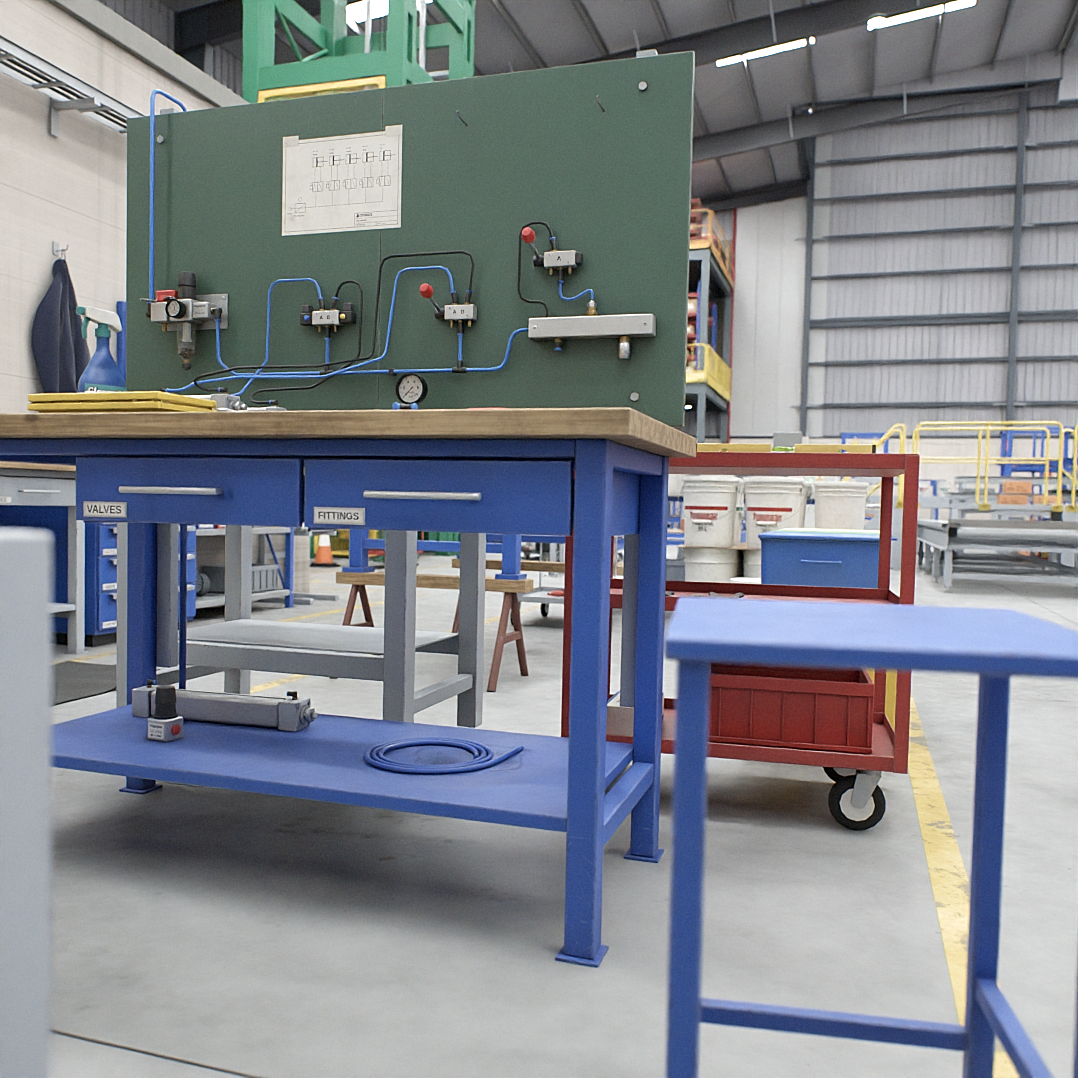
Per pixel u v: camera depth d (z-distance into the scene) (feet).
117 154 17.937
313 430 5.236
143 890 5.883
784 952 5.248
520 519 5.105
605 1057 4.208
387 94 7.068
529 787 5.626
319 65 39.237
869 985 4.903
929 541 36.391
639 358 6.572
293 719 6.845
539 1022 4.481
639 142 6.524
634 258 6.560
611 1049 4.272
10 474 13.355
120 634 8.750
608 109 6.581
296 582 24.179
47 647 1.602
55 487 14.090
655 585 6.496
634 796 5.979
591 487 4.983
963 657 2.279
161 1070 4.040
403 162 7.048
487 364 6.903
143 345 7.781
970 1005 3.273
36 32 16.110
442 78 78.565
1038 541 37.251
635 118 6.527
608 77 6.573
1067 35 81.121
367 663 8.064
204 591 19.435
